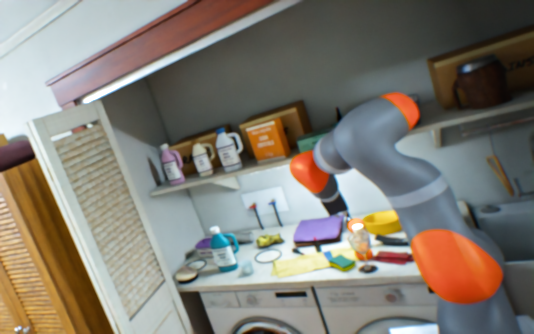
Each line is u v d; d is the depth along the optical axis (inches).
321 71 78.52
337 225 79.13
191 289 82.68
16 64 79.17
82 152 67.49
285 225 93.64
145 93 98.28
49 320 75.01
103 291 65.58
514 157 67.66
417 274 58.49
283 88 83.40
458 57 59.62
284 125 76.74
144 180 89.94
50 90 76.83
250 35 83.14
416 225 38.75
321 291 69.94
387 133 37.82
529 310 56.98
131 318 69.03
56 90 74.99
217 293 82.41
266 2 50.83
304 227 84.27
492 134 68.12
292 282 69.70
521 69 56.64
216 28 55.33
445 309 41.84
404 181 38.17
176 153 84.19
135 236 73.91
